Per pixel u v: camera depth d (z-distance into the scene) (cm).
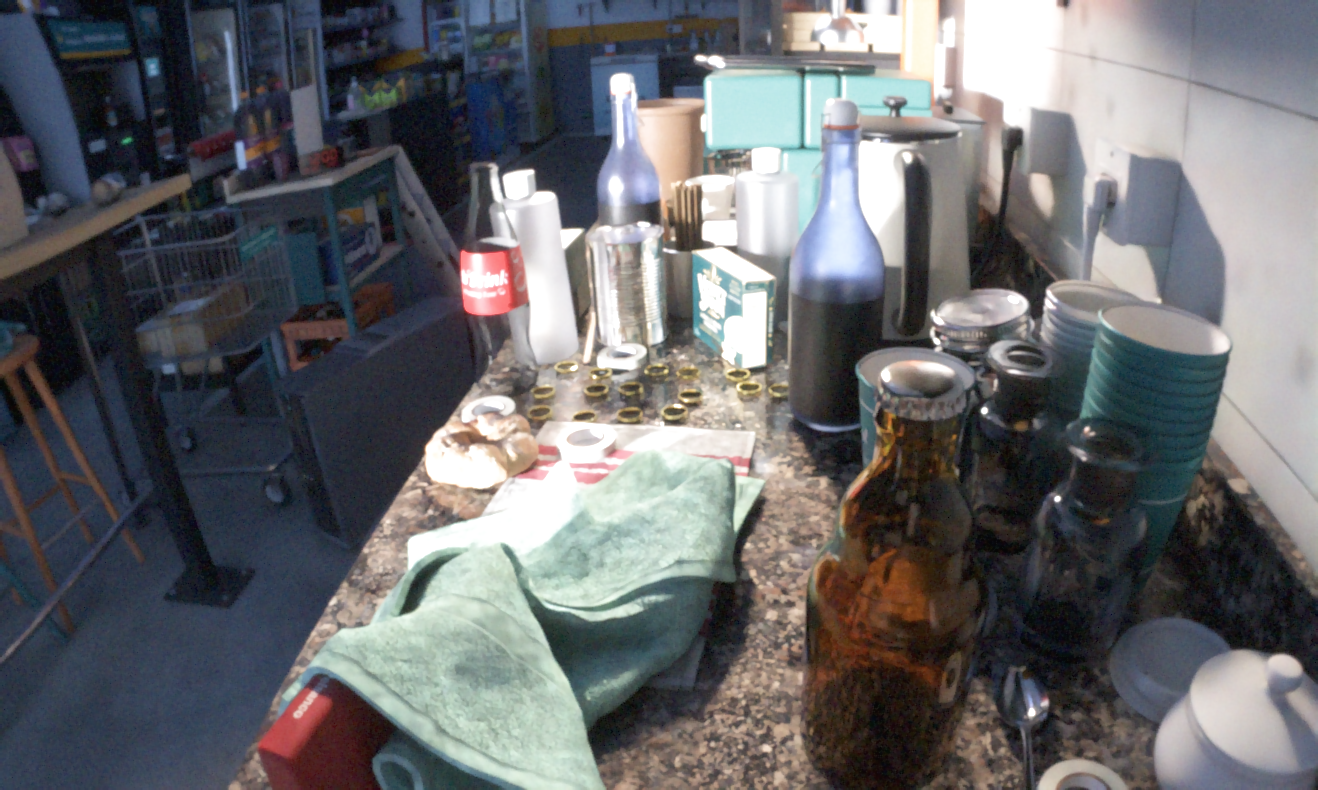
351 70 723.1
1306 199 37.1
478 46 691.6
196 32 425.6
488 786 35.4
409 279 288.8
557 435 65.8
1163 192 54.1
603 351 79.0
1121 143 57.7
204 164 232.1
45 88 296.3
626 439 64.9
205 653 168.0
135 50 338.5
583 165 657.8
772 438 65.4
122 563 197.2
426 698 33.1
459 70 523.1
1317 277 37.0
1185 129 51.1
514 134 667.6
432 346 213.7
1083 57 69.2
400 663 33.4
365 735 32.1
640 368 77.5
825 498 57.9
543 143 787.7
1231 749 28.6
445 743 32.2
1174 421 39.7
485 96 586.9
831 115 54.6
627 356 80.0
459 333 222.0
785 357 78.8
